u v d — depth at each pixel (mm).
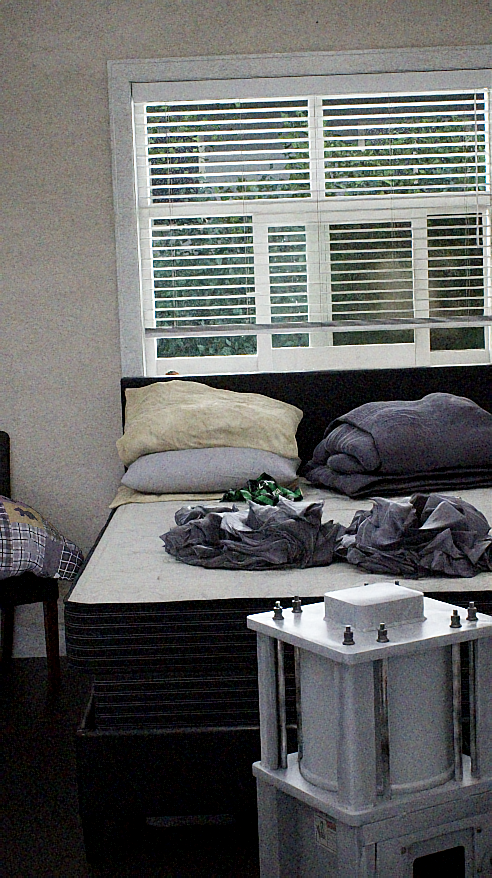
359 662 3491
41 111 6535
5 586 6175
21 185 6575
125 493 6226
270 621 3780
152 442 6224
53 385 6680
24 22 6490
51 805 5064
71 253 6608
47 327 6649
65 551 6199
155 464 6122
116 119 6520
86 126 6539
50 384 6680
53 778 5311
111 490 6734
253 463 6079
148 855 4634
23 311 6642
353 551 4731
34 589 6236
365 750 3545
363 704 3530
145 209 6678
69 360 6665
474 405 6162
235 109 6545
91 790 4548
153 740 4528
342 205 6662
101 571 4872
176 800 4550
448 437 6020
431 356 6794
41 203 6583
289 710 4586
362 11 6461
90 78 6514
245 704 4583
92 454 6715
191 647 4581
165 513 5795
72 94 6524
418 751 3649
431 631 3636
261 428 6181
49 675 6335
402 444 5917
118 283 6602
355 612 3663
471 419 6094
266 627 3751
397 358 6746
